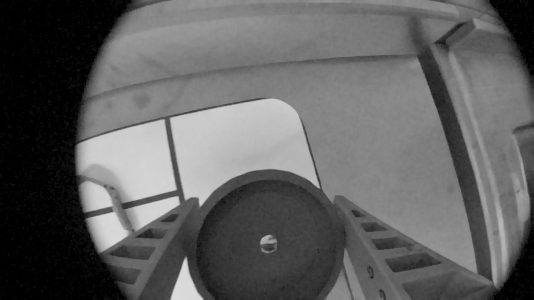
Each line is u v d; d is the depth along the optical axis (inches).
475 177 6.59
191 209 3.17
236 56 4.70
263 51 4.78
